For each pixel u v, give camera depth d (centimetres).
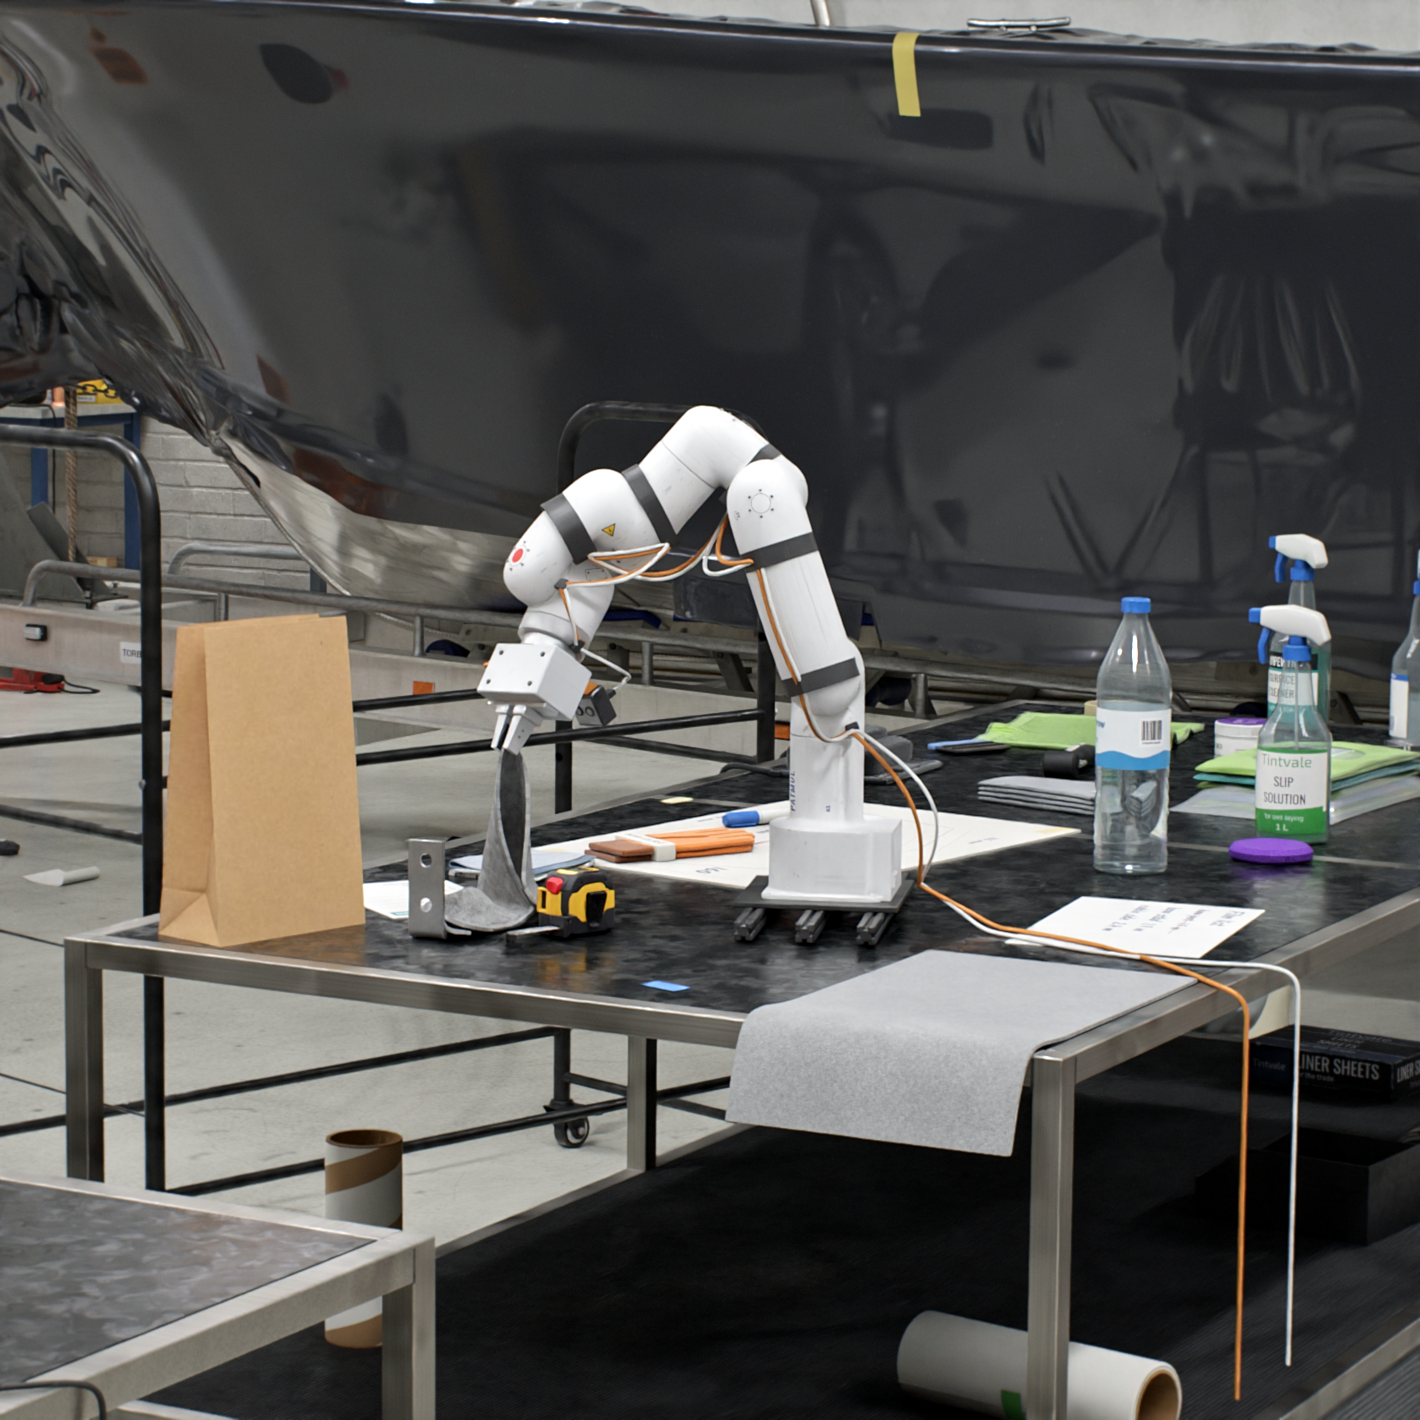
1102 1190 519.2
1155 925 432.0
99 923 878.3
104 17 860.9
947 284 763.1
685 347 798.2
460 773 1112.2
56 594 1022.3
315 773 423.8
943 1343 421.3
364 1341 444.9
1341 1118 561.9
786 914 436.9
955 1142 365.7
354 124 831.3
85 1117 420.8
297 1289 285.2
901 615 784.0
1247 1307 464.8
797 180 774.7
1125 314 746.1
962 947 418.5
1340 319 725.0
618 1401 426.1
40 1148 670.9
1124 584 758.0
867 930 417.2
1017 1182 523.1
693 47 774.4
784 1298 466.7
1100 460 755.3
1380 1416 452.7
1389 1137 550.2
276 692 419.6
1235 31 747.5
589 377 813.6
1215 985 397.9
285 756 420.7
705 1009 385.2
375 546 944.6
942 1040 370.3
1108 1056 374.0
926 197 761.2
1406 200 713.8
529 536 429.2
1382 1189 494.9
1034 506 764.4
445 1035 764.4
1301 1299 468.5
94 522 1365.1
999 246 755.8
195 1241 298.1
